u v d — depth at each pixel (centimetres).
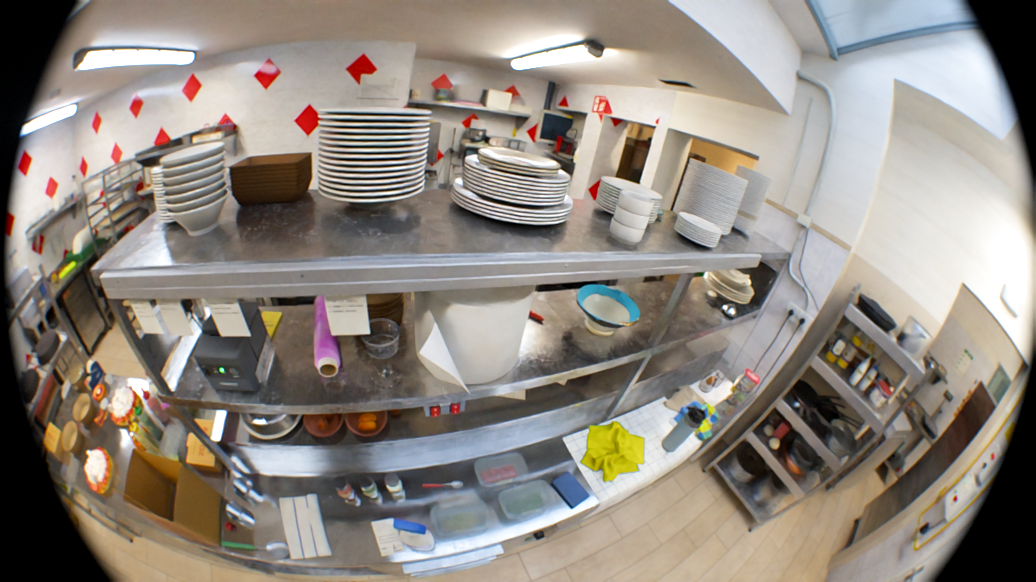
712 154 437.5
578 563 113.5
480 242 55.9
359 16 114.5
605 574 106.6
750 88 109.1
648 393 134.7
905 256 75.5
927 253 58.8
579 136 326.8
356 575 75.5
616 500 91.6
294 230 46.1
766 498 122.2
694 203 102.8
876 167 70.8
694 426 93.6
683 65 123.1
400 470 82.0
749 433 143.8
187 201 30.6
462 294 63.3
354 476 74.4
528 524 73.9
